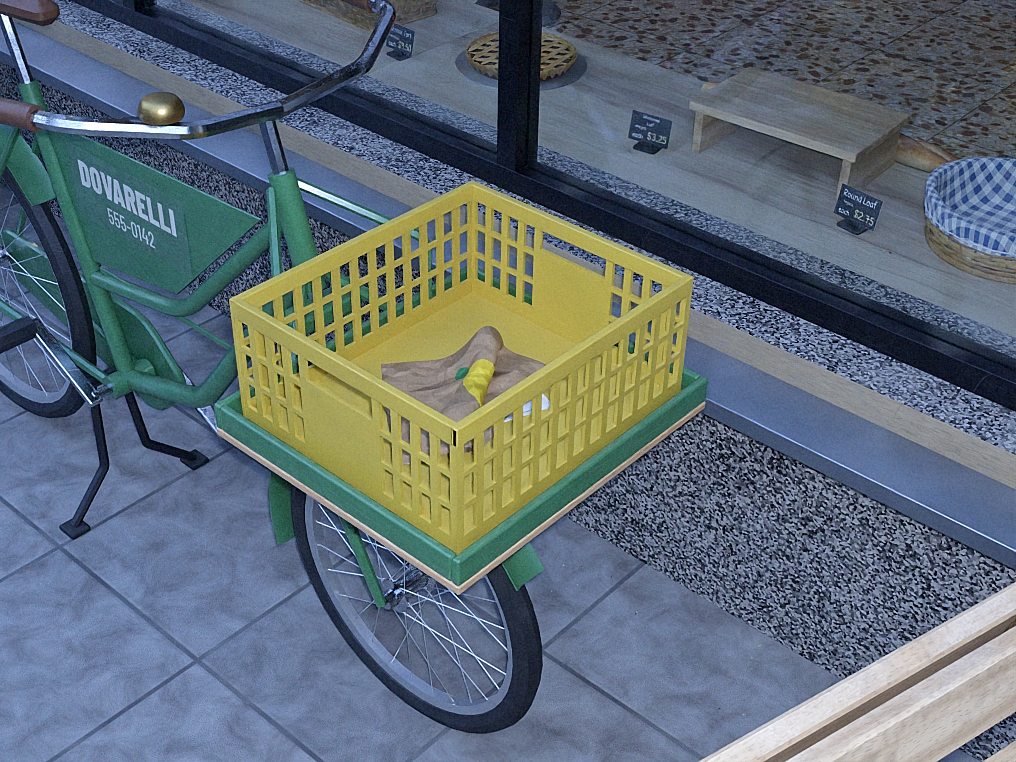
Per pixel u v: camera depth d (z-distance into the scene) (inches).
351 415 59.09
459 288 74.75
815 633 86.06
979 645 40.95
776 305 82.04
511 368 69.17
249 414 65.37
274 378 62.28
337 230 102.59
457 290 74.68
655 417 65.06
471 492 61.62
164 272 82.11
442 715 81.06
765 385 78.95
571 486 61.29
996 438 71.86
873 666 38.06
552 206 91.57
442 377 68.46
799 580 84.97
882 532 78.60
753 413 76.68
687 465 87.42
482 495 57.67
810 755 35.58
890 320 78.06
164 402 93.98
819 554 82.81
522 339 71.99
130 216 81.93
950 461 73.45
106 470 96.68
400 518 58.67
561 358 58.41
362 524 60.56
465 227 72.91
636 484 91.67
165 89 111.58
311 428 61.92
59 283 91.30
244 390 64.68
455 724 80.20
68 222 86.90
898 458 73.58
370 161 97.26
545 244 88.42
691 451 86.60
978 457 72.50
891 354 77.82
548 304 71.85
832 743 35.91
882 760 36.57
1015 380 73.35
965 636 39.29
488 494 61.53
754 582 87.88
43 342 90.83
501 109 90.88
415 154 98.32
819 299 79.80
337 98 102.37
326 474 61.02
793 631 87.37
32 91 83.47
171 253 80.46
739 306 82.16
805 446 74.30
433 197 94.12
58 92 122.92
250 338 62.16
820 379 77.59
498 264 73.22
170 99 61.27
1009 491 71.46
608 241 66.85
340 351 69.13
